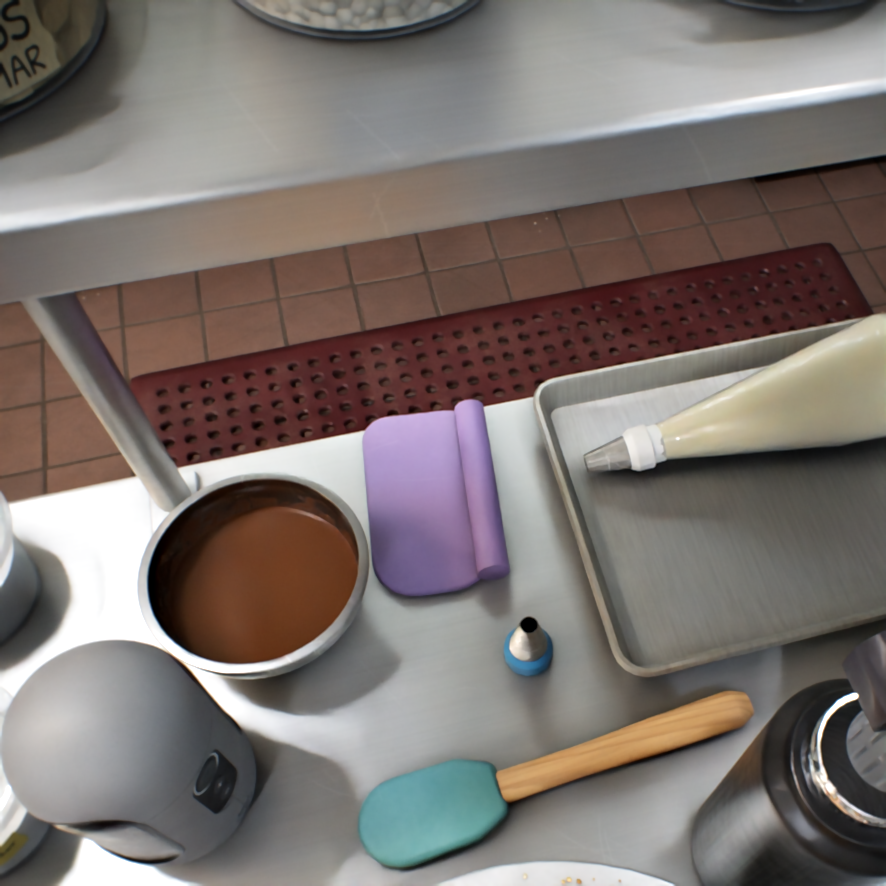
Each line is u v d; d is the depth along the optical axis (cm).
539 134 25.4
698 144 26.9
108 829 42.8
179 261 25.7
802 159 28.5
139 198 23.9
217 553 60.5
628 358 187.5
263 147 24.8
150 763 42.1
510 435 69.1
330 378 183.0
